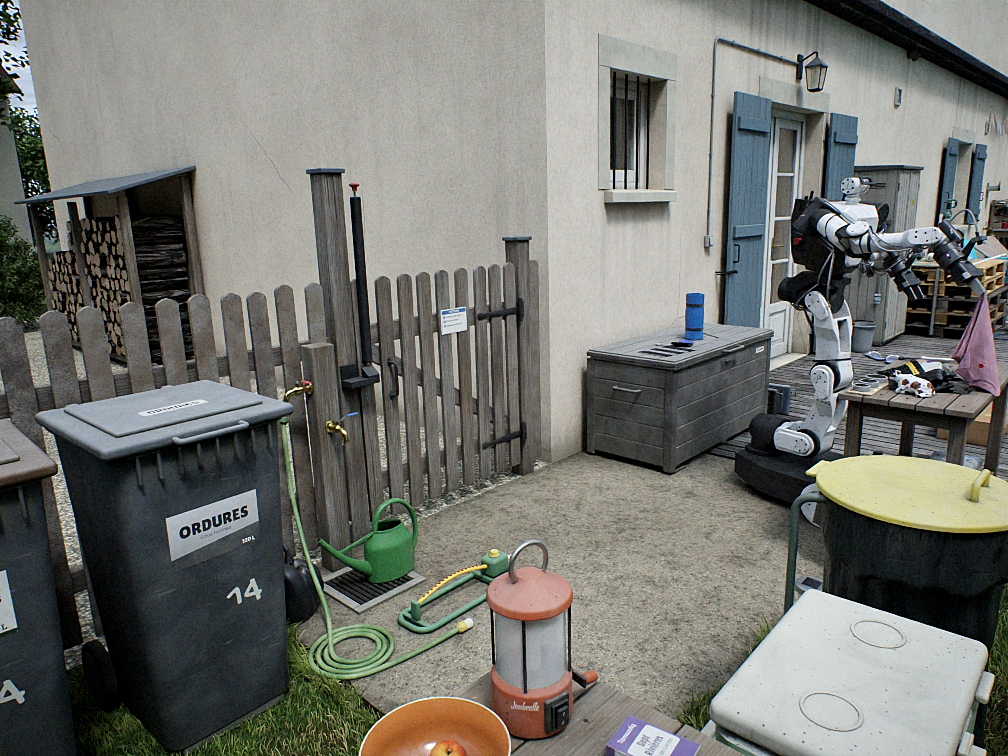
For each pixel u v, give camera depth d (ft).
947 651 3.664
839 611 4.051
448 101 13.199
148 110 22.456
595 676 3.013
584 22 12.073
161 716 6.061
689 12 14.382
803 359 21.027
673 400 12.007
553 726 2.795
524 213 12.427
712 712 3.356
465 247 13.619
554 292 12.488
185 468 5.735
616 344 13.453
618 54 12.840
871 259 10.885
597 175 12.920
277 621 6.671
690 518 10.624
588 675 3.004
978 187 34.597
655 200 14.044
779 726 3.178
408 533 9.178
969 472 4.973
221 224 20.461
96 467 5.601
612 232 13.501
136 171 24.049
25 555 4.988
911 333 24.556
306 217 17.287
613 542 9.938
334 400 8.985
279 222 18.209
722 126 16.006
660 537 10.044
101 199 26.895
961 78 30.470
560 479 12.322
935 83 27.738
